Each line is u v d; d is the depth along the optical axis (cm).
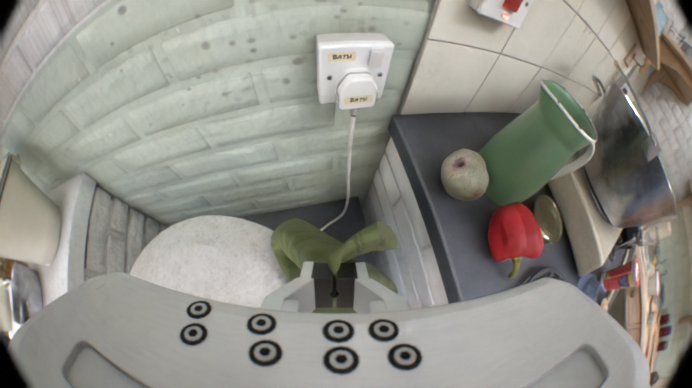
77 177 21.4
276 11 17.1
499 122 39.6
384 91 32.1
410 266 43.5
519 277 25.0
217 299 19.2
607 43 17.1
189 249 21.7
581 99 39.2
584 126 17.2
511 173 25.1
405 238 43.3
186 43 16.2
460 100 35.1
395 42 23.8
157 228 49.5
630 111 11.4
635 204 13.1
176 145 29.2
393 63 27.0
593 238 20.8
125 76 15.0
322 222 64.0
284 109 30.5
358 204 67.4
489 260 26.2
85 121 15.5
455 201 30.0
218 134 30.8
